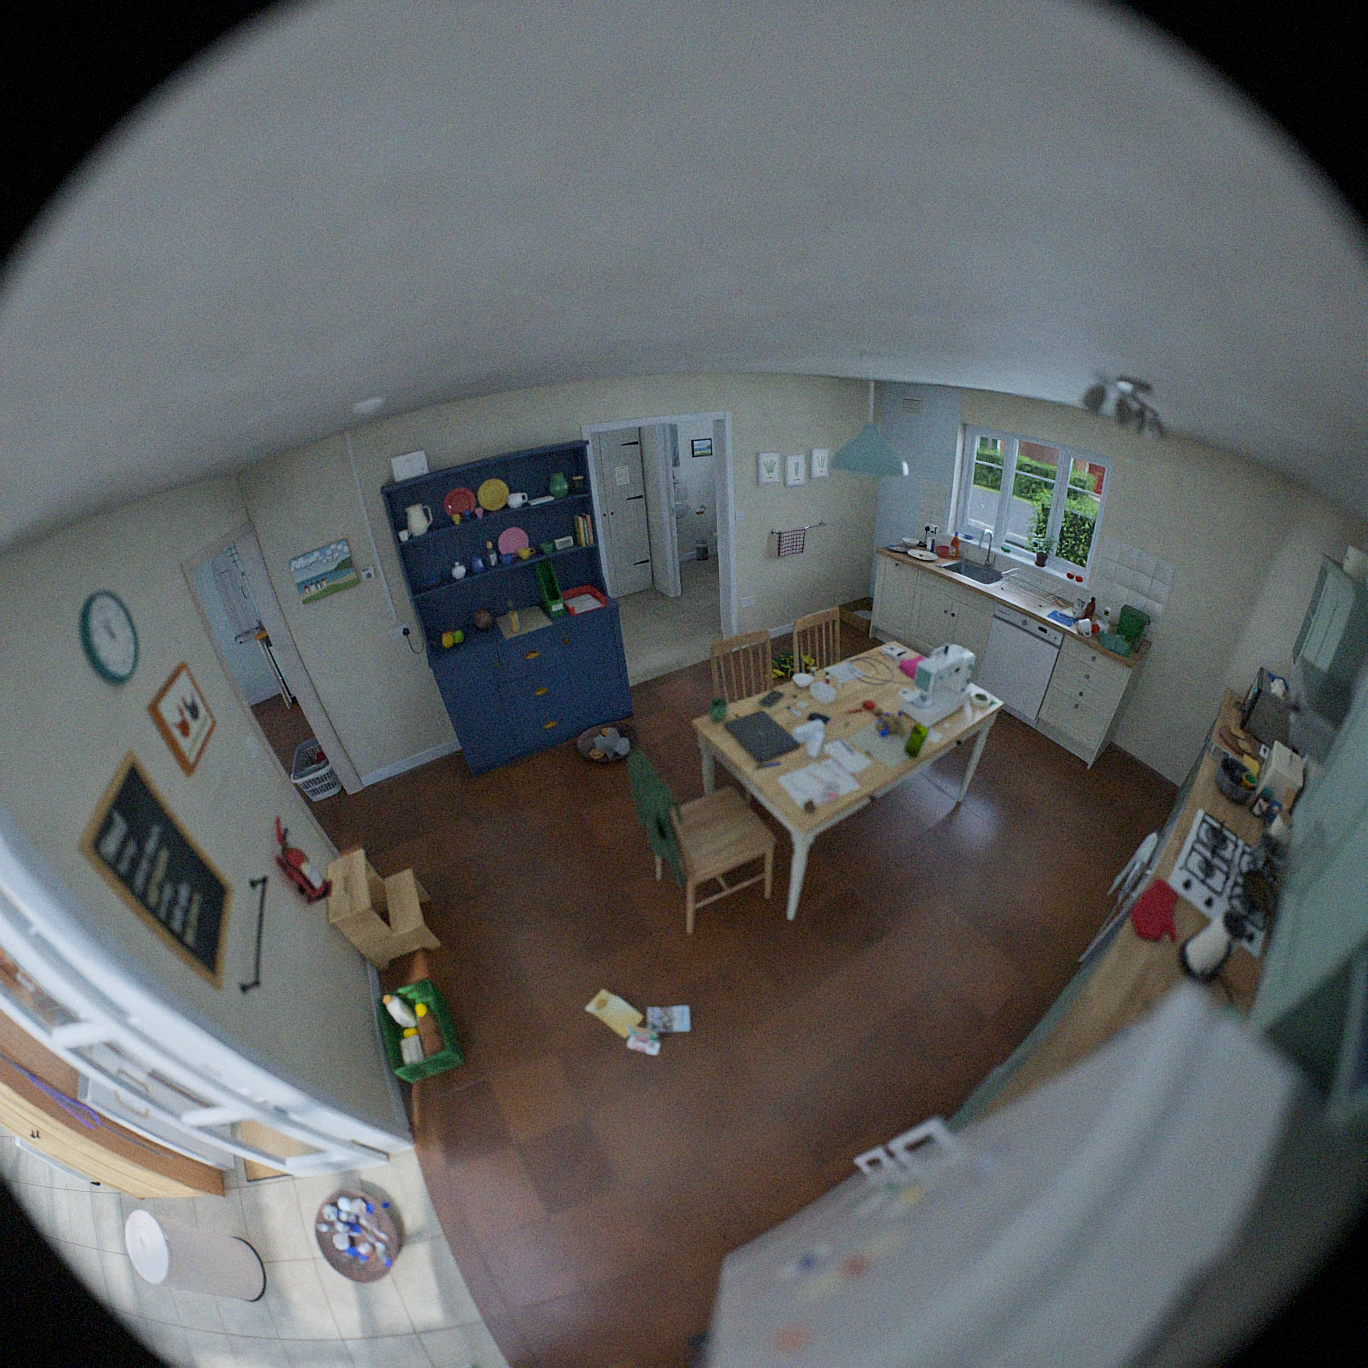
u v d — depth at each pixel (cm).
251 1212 87.3
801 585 461.9
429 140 12.8
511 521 298.1
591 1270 106.1
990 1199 28.8
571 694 341.8
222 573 363.3
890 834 273.5
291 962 134.2
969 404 324.8
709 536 682.1
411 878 231.1
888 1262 30.2
